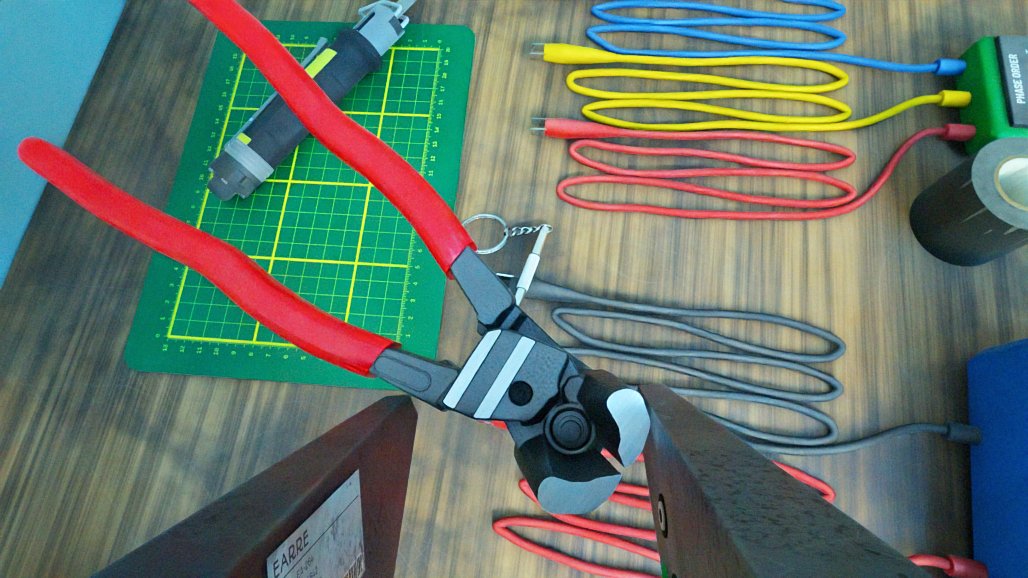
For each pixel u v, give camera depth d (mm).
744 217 316
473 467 286
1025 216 260
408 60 362
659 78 348
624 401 122
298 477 92
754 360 291
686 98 342
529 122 346
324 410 299
